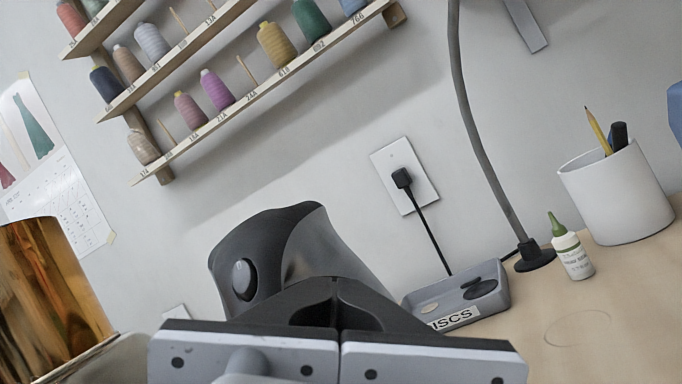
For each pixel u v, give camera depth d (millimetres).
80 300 334
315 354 102
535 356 400
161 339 101
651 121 608
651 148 614
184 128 889
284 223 306
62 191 1049
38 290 312
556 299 480
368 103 744
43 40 977
